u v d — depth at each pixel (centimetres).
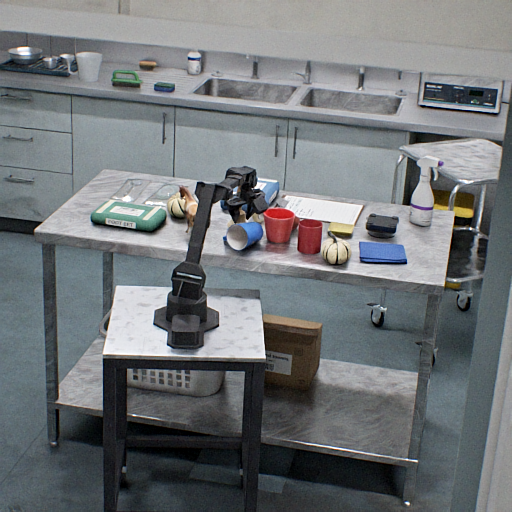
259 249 360.9
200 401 401.3
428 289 343.8
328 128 531.6
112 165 564.4
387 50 107.6
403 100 556.0
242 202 367.7
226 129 543.3
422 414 364.8
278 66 583.1
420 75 538.9
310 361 408.3
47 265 374.5
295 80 584.0
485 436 144.7
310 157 539.3
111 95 544.9
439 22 105.5
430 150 477.2
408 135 524.3
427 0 105.0
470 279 457.9
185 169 556.3
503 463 122.3
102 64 595.8
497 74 106.2
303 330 416.2
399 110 537.1
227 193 334.9
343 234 375.3
